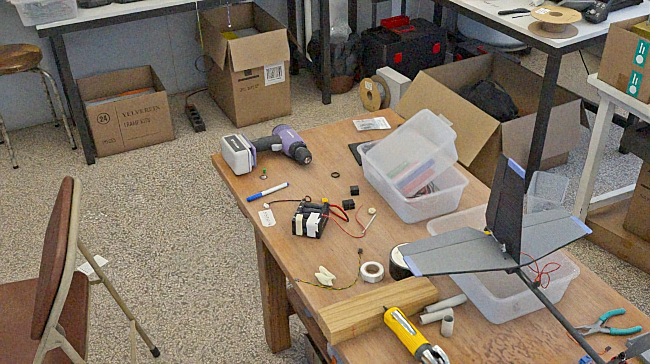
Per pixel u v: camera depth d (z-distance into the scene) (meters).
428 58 3.847
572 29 2.678
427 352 1.255
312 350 2.161
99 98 3.533
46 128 3.610
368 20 4.174
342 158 1.973
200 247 2.752
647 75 2.114
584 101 3.393
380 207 1.768
